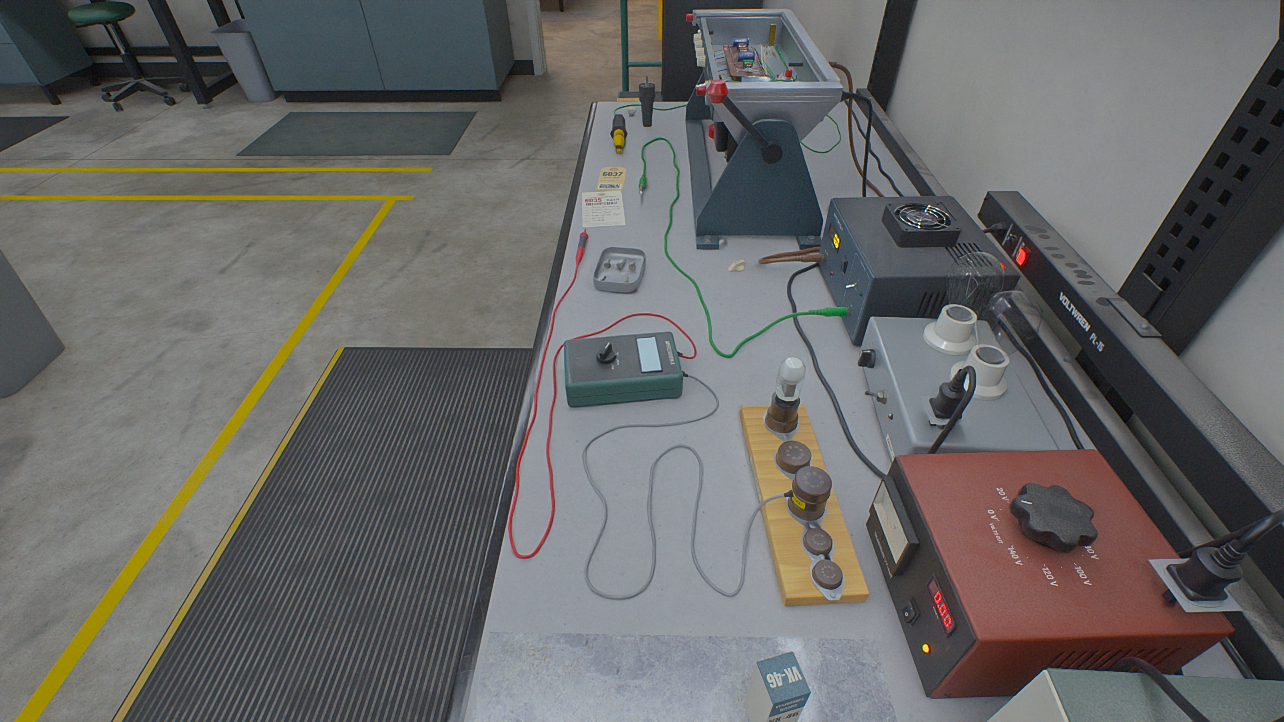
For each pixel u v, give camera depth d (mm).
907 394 680
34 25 3823
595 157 1349
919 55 1399
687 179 1261
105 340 2149
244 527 1563
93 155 3368
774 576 599
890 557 548
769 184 999
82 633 1367
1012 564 471
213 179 3120
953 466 542
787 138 947
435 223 2748
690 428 746
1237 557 399
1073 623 436
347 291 2356
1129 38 777
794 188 1003
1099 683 383
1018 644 434
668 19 1594
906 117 1469
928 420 651
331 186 3042
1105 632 431
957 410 574
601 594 584
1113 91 803
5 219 2826
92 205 2921
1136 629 432
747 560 612
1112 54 806
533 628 563
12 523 1586
